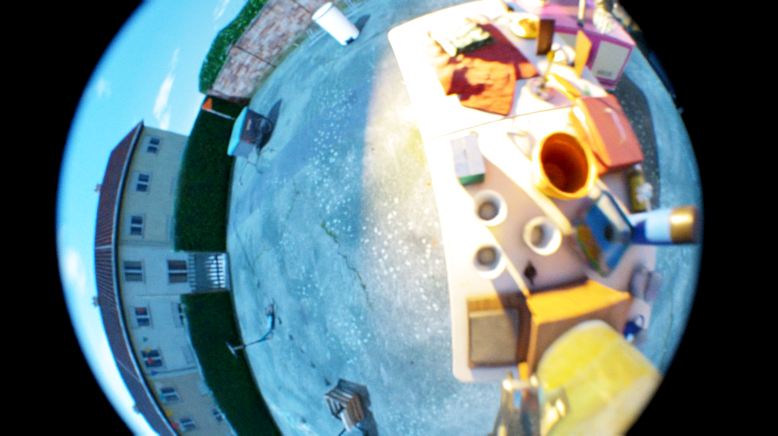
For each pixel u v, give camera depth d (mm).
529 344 314
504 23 350
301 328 1932
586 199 278
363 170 1576
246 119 2367
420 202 1290
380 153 1496
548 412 84
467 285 438
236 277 3343
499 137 411
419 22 553
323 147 1899
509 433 628
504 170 405
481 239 430
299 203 2040
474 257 387
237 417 2260
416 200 1306
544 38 233
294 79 2679
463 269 448
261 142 3006
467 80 439
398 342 1285
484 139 434
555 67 284
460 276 450
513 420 665
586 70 213
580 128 259
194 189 3265
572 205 303
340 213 1678
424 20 532
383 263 1410
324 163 1860
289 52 3264
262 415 2915
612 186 226
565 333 172
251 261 2792
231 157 4349
